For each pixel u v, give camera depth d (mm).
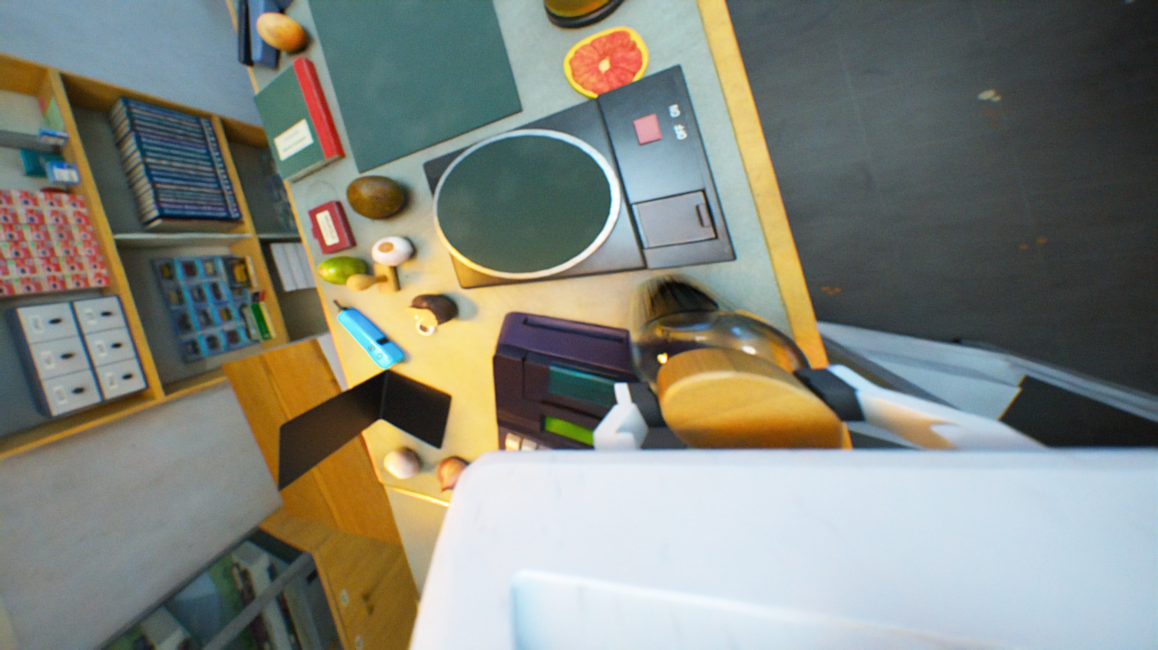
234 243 1478
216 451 1290
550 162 280
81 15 1274
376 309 491
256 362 982
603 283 324
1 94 1046
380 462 549
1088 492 57
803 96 868
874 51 796
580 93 306
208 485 1244
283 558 1163
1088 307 710
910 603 51
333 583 1175
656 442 263
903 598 52
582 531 77
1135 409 511
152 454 1138
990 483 62
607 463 94
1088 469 59
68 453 988
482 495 97
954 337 810
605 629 61
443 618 69
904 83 782
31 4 1164
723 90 257
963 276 787
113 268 1011
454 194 332
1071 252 709
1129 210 668
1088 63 663
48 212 975
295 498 1006
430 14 363
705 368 111
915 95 777
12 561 868
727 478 79
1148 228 661
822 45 836
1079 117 678
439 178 351
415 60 382
